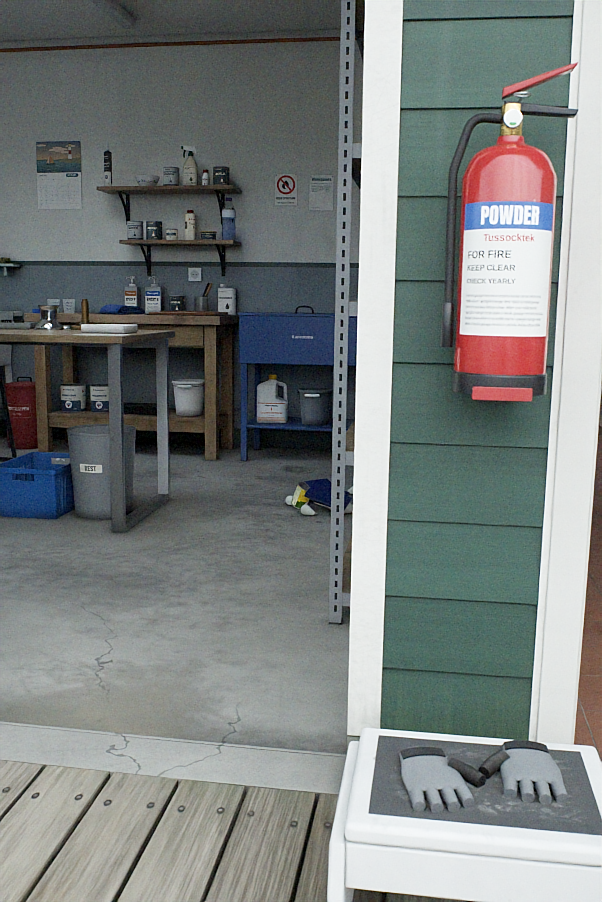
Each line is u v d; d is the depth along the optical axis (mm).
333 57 5066
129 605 2655
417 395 1498
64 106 5354
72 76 5315
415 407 1502
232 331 5339
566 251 1418
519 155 1263
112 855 1456
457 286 1363
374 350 1493
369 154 1440
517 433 1481
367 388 1506
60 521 3635
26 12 4784
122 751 1797
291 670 2206
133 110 5294
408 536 1544
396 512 1537
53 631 2436
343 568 2735
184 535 3452
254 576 2954
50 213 5482
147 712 1968
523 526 1507
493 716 1574
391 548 1551
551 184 1283
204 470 4766
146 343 3941
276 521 3693
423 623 1566
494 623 1546
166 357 3938
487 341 1308
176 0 4575
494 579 1531
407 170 1437
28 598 2699
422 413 1501
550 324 1444
